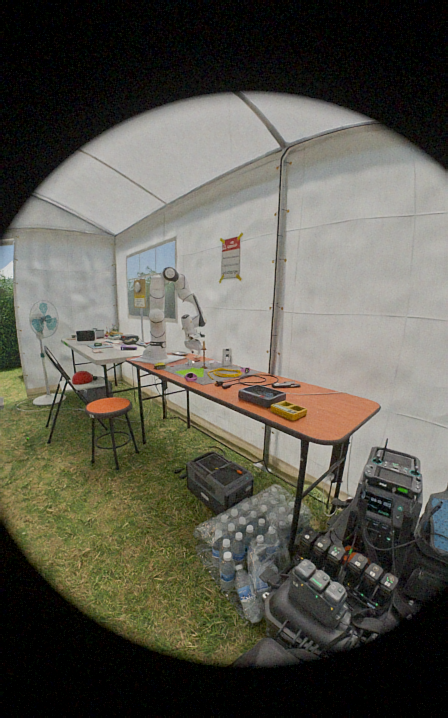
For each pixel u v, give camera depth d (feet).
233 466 4.930
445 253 3.081
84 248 10.087
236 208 5.564
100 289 11.014
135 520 4.341
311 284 4.610
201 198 6.348
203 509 4.757
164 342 6.384
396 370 3.844
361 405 3.817
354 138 3.506
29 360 9.489
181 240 7.258
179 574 3.399
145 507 4.682
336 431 2.923
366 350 4.125
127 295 10.638
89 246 10.199
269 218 4.989
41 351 9.017
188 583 3.258
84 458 6.049
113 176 6.644
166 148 5.255
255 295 5.611
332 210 4.087
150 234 8.484
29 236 8.368
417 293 3.448
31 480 4.914
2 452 5.760
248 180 5.169
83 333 8.570
